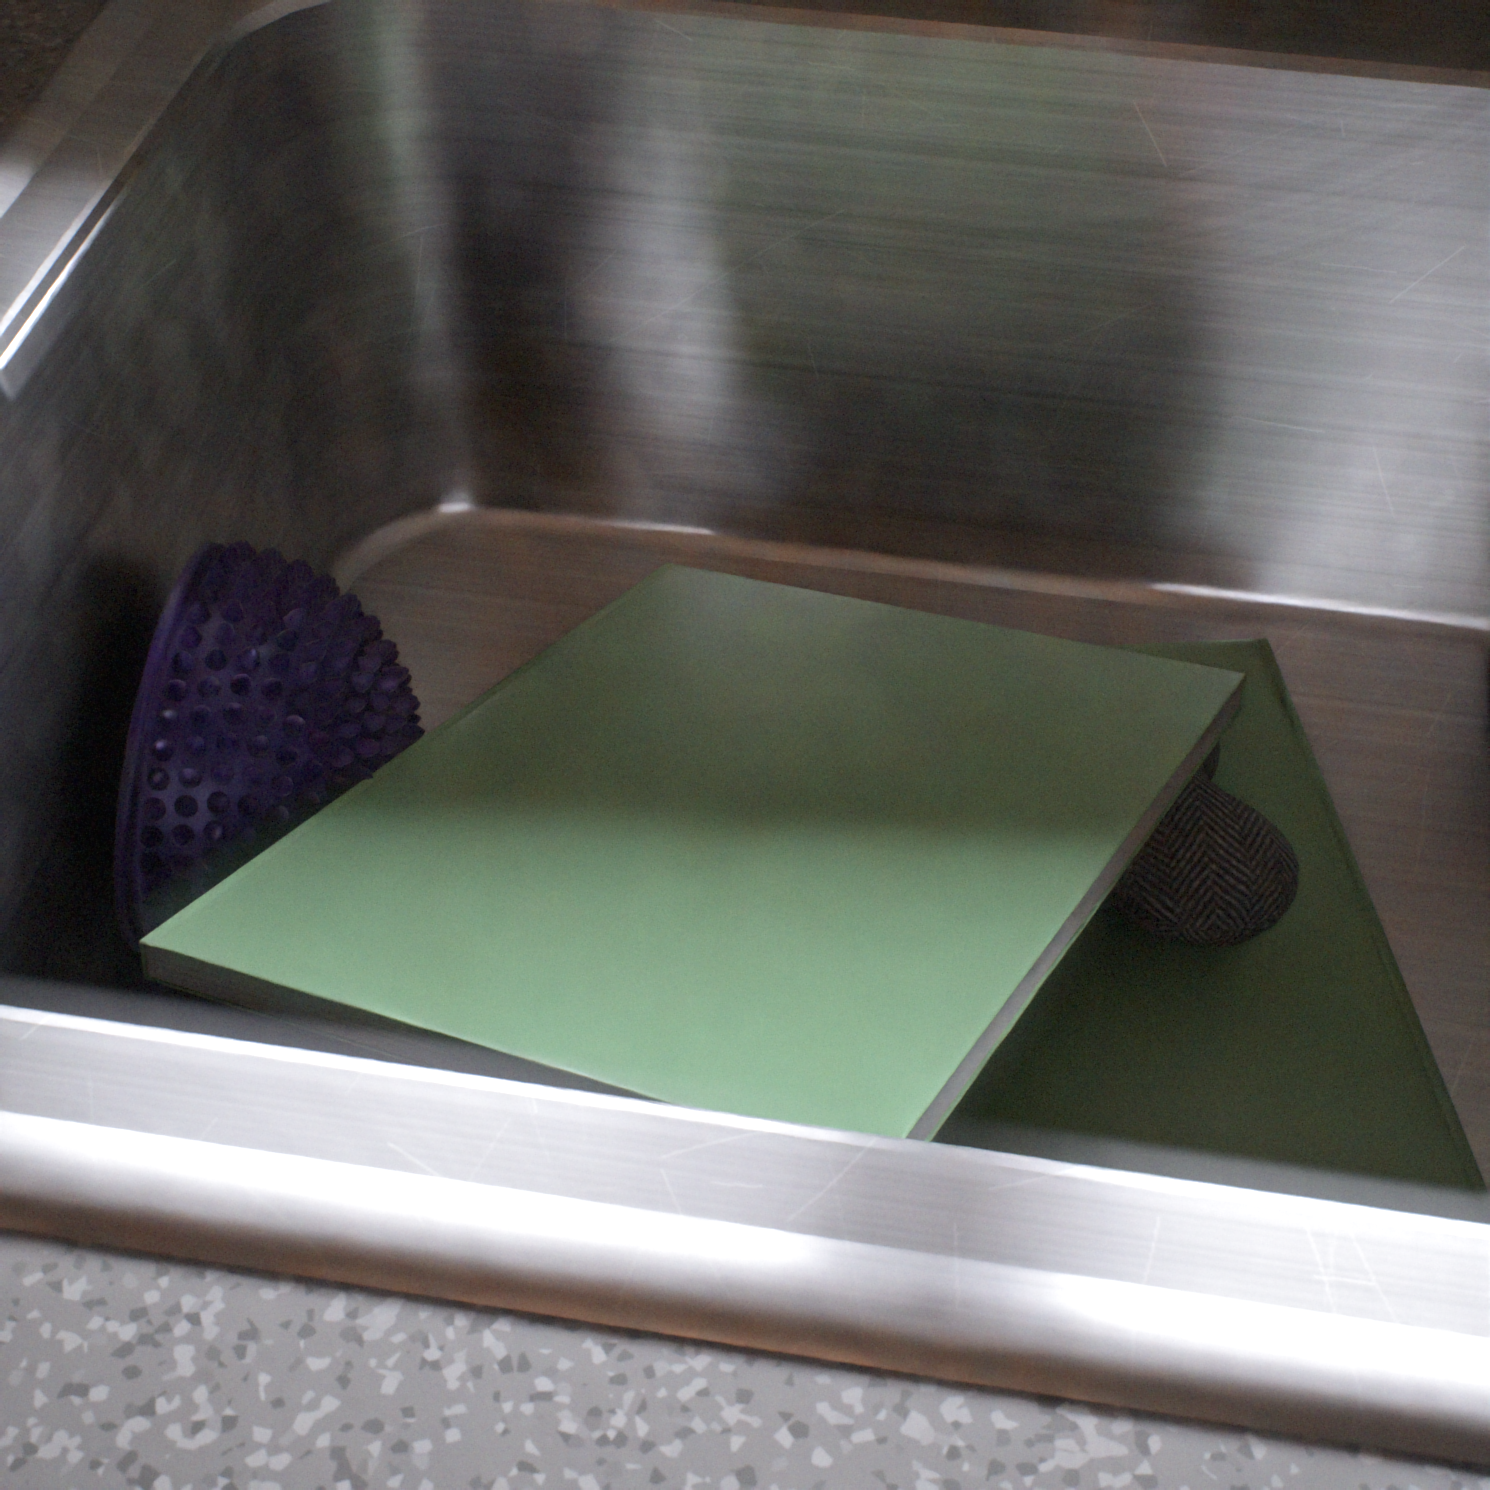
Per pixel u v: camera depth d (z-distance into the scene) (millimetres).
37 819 521
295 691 532
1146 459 676
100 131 557
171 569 585
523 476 718
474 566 709
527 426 706
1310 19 611
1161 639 689
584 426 702
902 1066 435
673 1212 329
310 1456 303
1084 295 647
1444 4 619
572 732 562
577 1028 448
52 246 518
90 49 585
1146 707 571
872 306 660
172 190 568
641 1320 318
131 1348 315
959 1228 328
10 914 511
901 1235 327
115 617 554
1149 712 568
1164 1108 548
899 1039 443
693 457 703
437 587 702
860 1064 436
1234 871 556
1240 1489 302
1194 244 631
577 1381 312
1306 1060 559
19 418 497
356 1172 333
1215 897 553
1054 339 657
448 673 673
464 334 688
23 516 503
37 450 507
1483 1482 303
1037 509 693
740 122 632
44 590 516
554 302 677
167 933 482
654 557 714
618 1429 307
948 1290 319
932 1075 432
